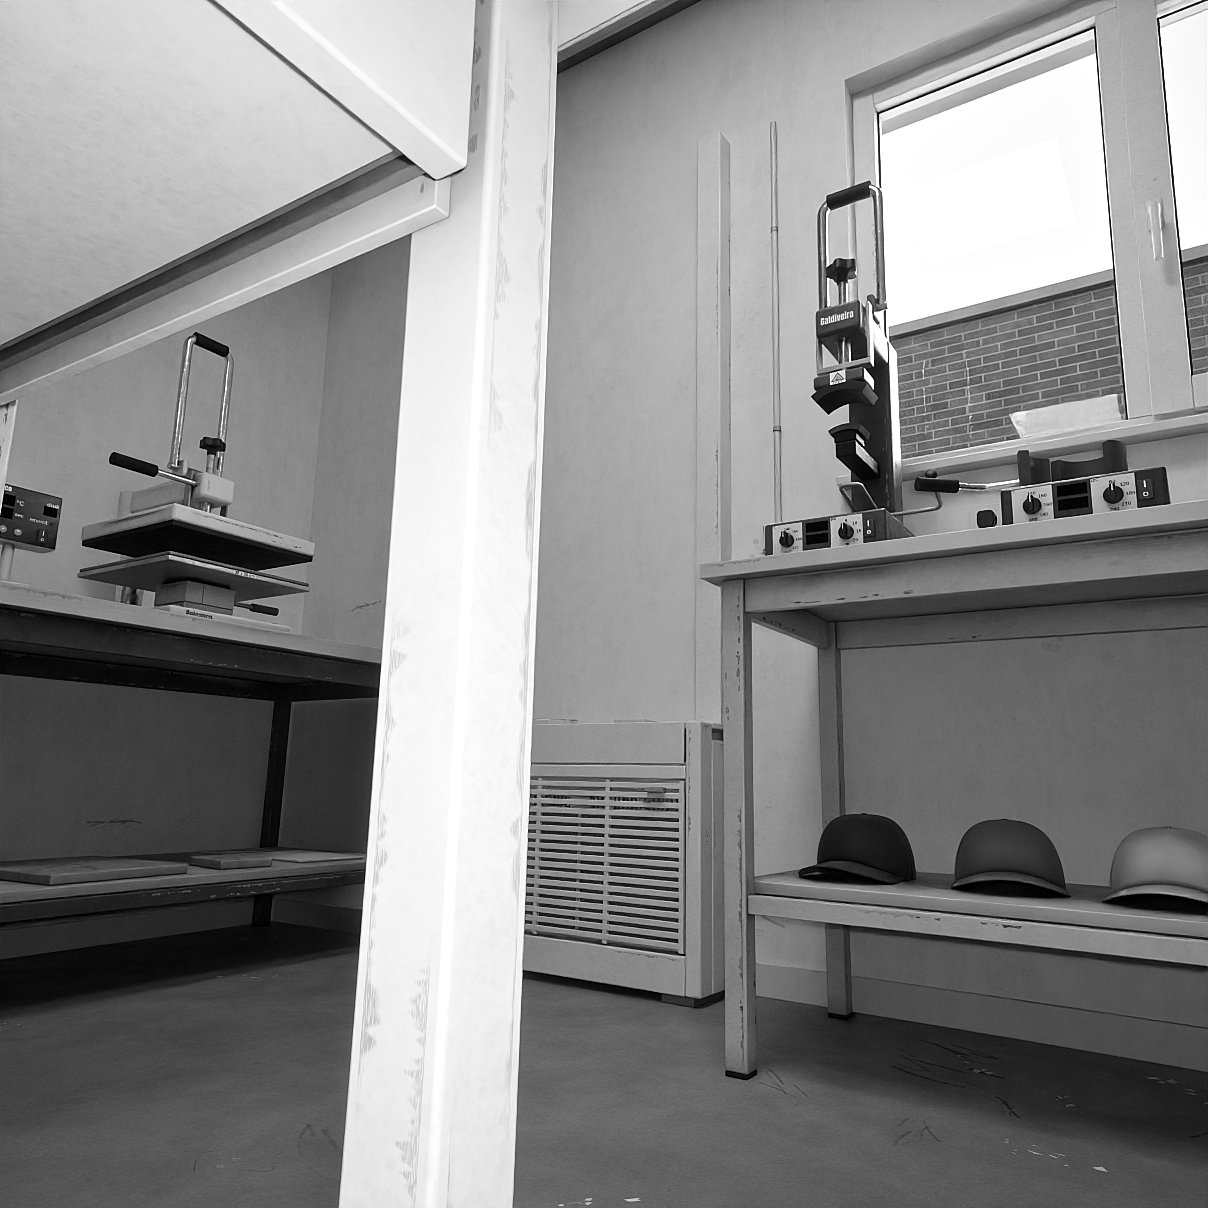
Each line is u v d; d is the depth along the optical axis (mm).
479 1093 283
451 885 281
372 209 350
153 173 341
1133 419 1882
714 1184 1070
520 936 306
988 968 1794
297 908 2886
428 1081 271
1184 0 1973
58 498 2116
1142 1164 1173
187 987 2007
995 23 2167
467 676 295
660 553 2388
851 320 1744
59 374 478
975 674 1903
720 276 2365
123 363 2702
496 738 304
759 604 1587
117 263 401
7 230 379
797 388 2253
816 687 2087
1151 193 1918
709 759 2022
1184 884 1331
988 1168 1141
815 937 1988
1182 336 1836
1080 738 1777
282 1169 1089
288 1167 1095
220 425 2414
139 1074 1426
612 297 2637
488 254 325
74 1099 1317
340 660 2354
